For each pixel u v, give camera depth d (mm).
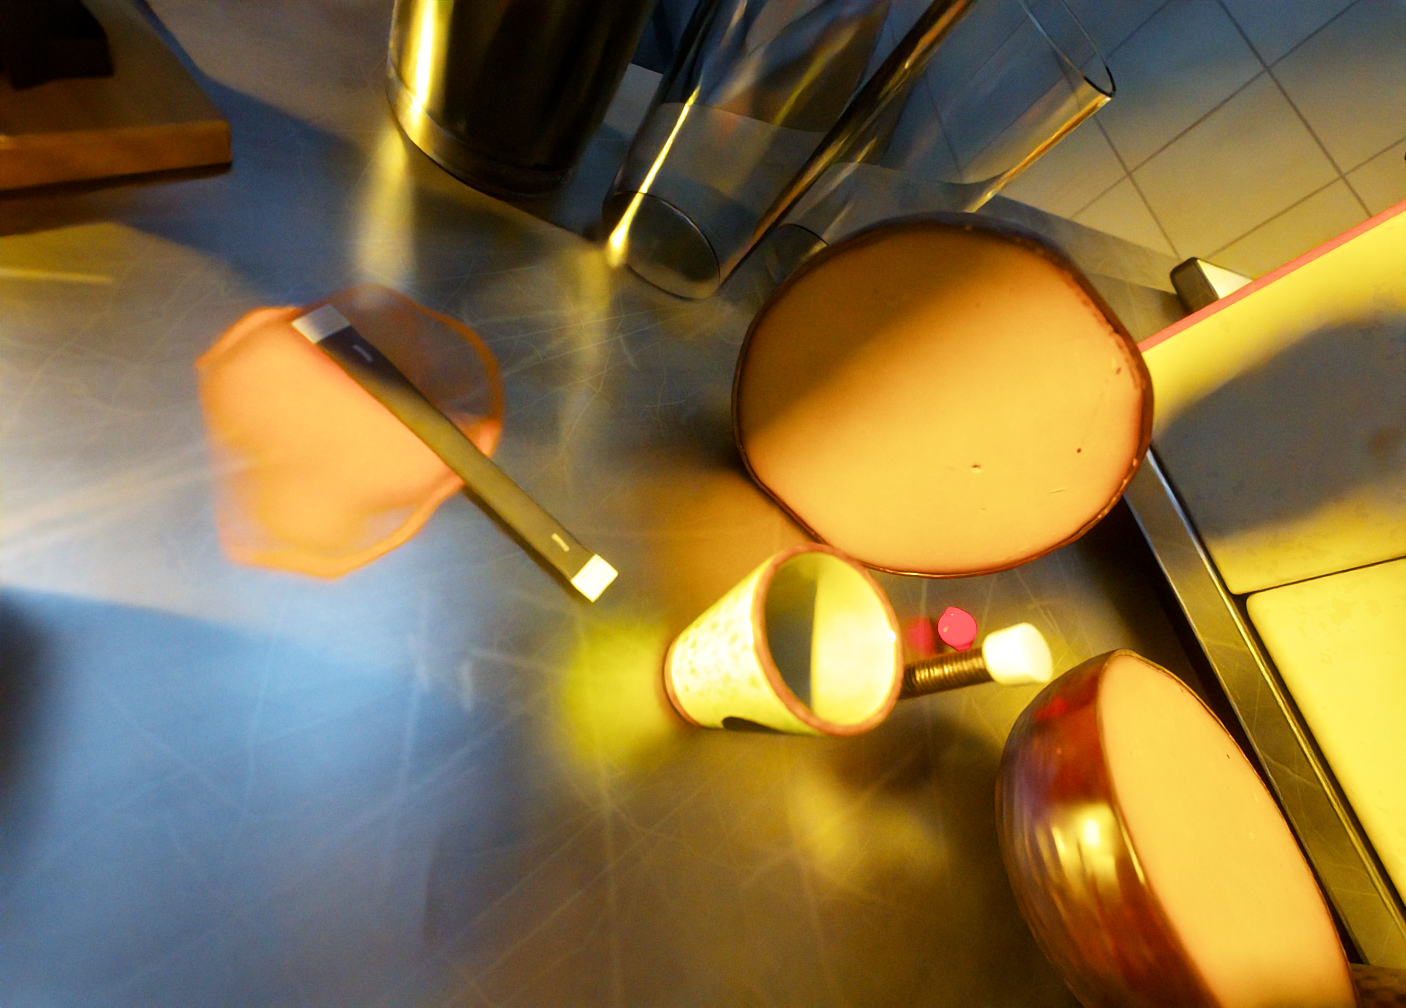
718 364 260
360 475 168
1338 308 293
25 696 121
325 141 202
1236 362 324
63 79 153
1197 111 753
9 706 119
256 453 157
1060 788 188
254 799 132
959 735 252
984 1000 210
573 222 247
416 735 152
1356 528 296
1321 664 311
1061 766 190
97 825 119
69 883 115
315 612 151
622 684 185
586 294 236
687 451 233
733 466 243
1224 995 158
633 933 161
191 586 140
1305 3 672
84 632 128
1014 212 525
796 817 199
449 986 138
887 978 194
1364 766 303
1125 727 199
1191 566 349
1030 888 194
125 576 135
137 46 166
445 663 162
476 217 223
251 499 153
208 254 169
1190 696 244
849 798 212
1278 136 700
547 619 181
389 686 153
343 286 186
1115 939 168
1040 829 190
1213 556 341
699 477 231
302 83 206
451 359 196
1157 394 353
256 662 141
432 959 138
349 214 197
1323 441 302
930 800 231
